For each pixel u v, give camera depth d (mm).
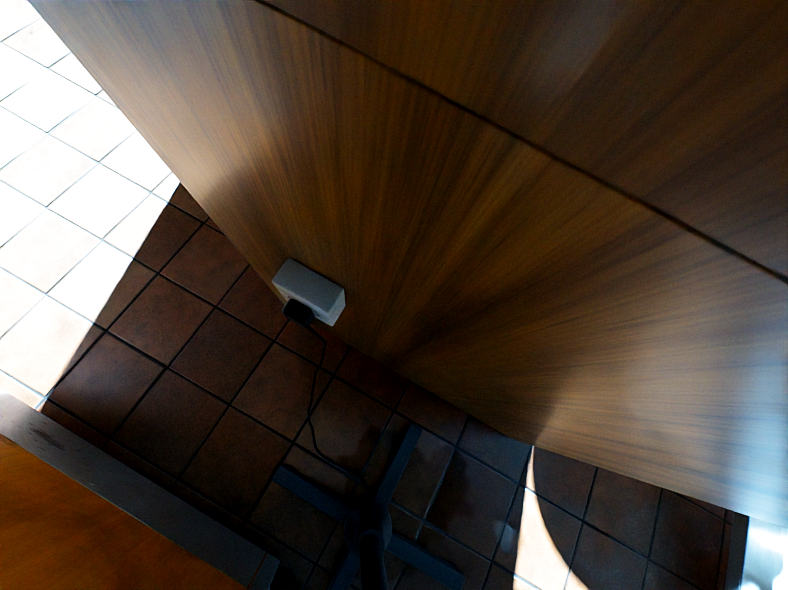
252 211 303
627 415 269
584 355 212
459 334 308
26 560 385
